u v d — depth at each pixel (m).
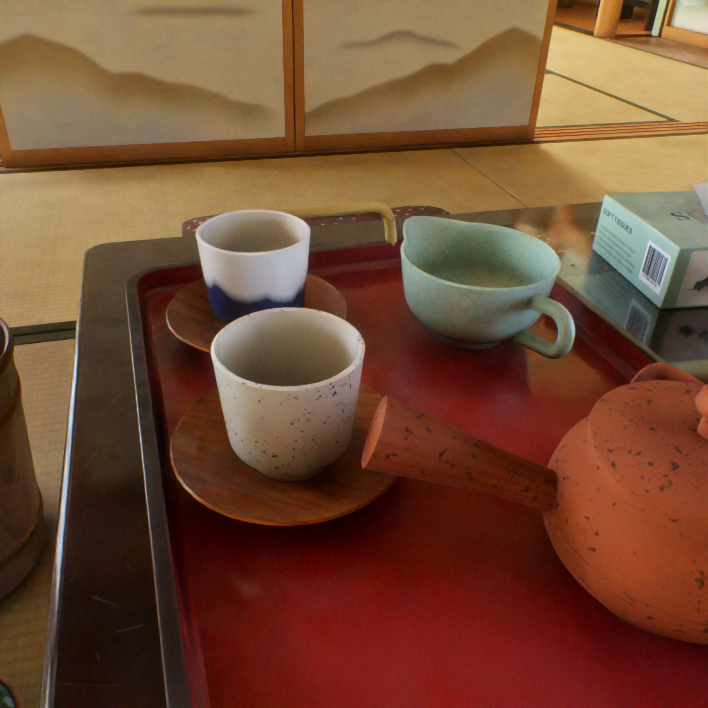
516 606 0.299
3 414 0.617
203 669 0.269
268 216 0.472
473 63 2.017
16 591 0.707
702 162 2.051
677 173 1.954
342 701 0.260
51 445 0.898
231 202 1.652
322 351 0.364
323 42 1.867
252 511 0.318
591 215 0.715
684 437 0.267
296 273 0.437
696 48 3.901
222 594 0.299
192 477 0.334
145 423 0.365
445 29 1.941
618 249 0.599
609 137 2.252
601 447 0.269
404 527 0.335
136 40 1.737
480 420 0.408
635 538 0.252
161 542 0.297
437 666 0.274
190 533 0.328
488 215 0.706
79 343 0.480
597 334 0.483
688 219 0.567
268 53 1.842
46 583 0.717
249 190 1.726
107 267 0.578
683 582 0.244
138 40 1.738
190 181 1.768
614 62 3.440
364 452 0.292
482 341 0.452
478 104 2.090
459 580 0.309
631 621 0.266
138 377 0.400
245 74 1.854
